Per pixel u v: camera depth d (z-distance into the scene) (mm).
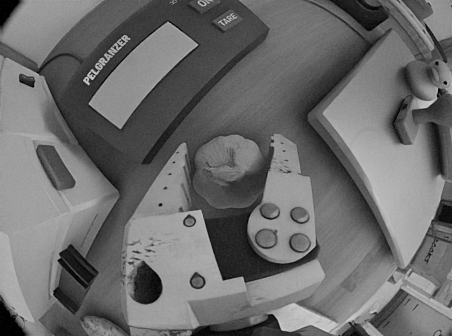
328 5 142
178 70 95
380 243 156
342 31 143
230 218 56
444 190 660
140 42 77
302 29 136
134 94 88
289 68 134
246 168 88
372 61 110
